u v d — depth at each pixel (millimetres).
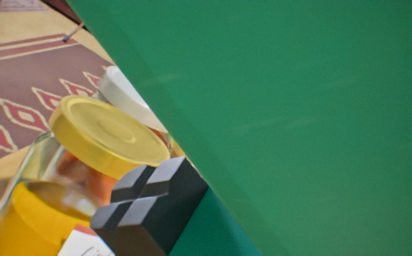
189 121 74
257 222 81
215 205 123
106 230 120
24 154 537
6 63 2898
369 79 59
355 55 58
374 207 70
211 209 122
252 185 76
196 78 69
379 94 60
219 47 64
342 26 57
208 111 71
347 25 56
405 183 66
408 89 58
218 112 71
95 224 123
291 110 66
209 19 63
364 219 72
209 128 73
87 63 3564
